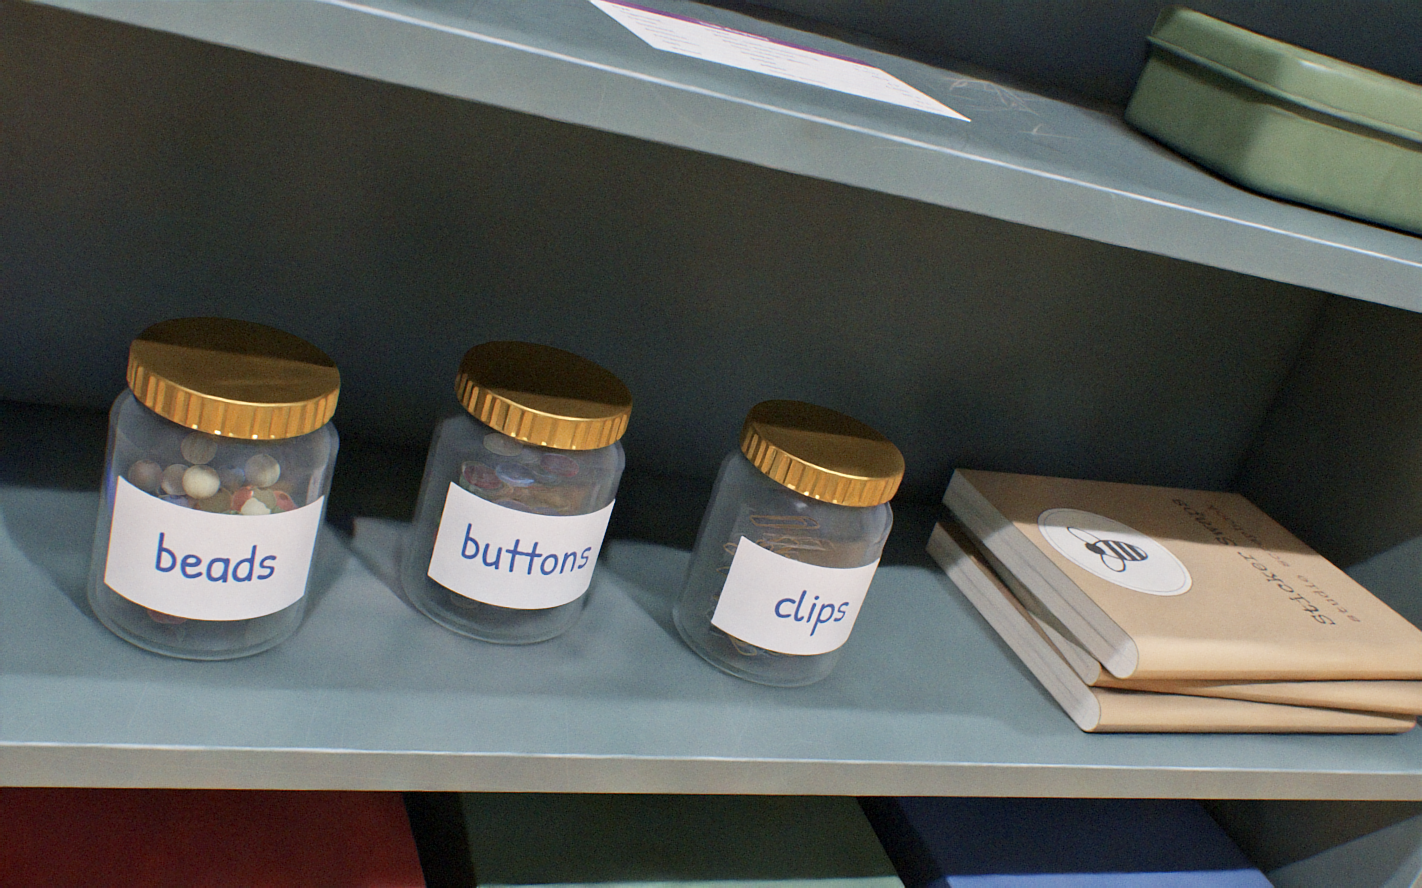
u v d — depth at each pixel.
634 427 0.715
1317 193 0.555
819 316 0.718
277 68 0.575
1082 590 0.634
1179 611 0.645
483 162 0.622
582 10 0.457
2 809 0.573
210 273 0.608
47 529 0.530
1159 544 0.712
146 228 0.590
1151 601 0.646
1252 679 0.654
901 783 0.568
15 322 0.592
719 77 0.422
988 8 0.664
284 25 0.352
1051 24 0.679
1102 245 0.754
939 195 0.438
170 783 0.454
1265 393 0.848
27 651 0.467
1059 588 0.647
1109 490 0.760
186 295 0.609
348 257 0.624
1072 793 0.607
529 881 0.626
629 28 0.450
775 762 0.539
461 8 0.395
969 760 0.578
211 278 0.609
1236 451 0.864
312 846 0.606
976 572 0.706
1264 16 0.715
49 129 0.559
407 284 0.639
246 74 0.573
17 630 0.475
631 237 0.663
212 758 0.454
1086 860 0.767
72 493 0.557
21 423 0.591
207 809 0.607
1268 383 0.844
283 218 0.606
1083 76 0.699
